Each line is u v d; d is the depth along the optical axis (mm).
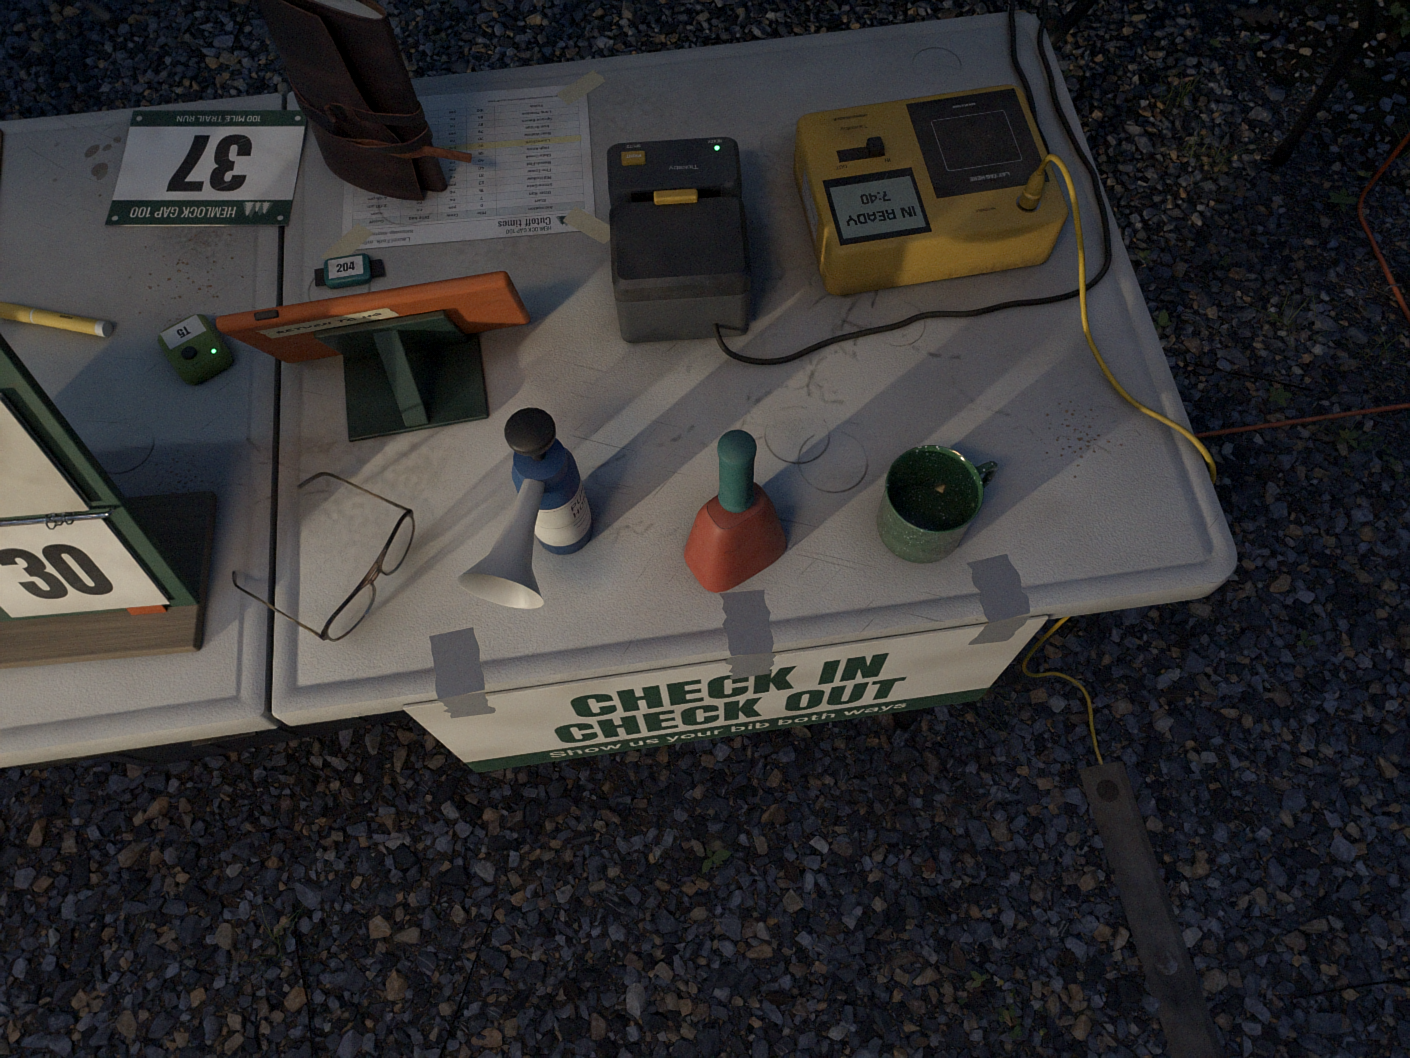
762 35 2291
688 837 1623
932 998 1520
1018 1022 1506
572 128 1214
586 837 1617
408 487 1032
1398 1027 1505
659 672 976
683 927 1571
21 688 955
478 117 1221
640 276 1005
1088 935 1561
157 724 940
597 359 1090
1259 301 1994
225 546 1009
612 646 965
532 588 820
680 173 1052
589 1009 1523
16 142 1212
